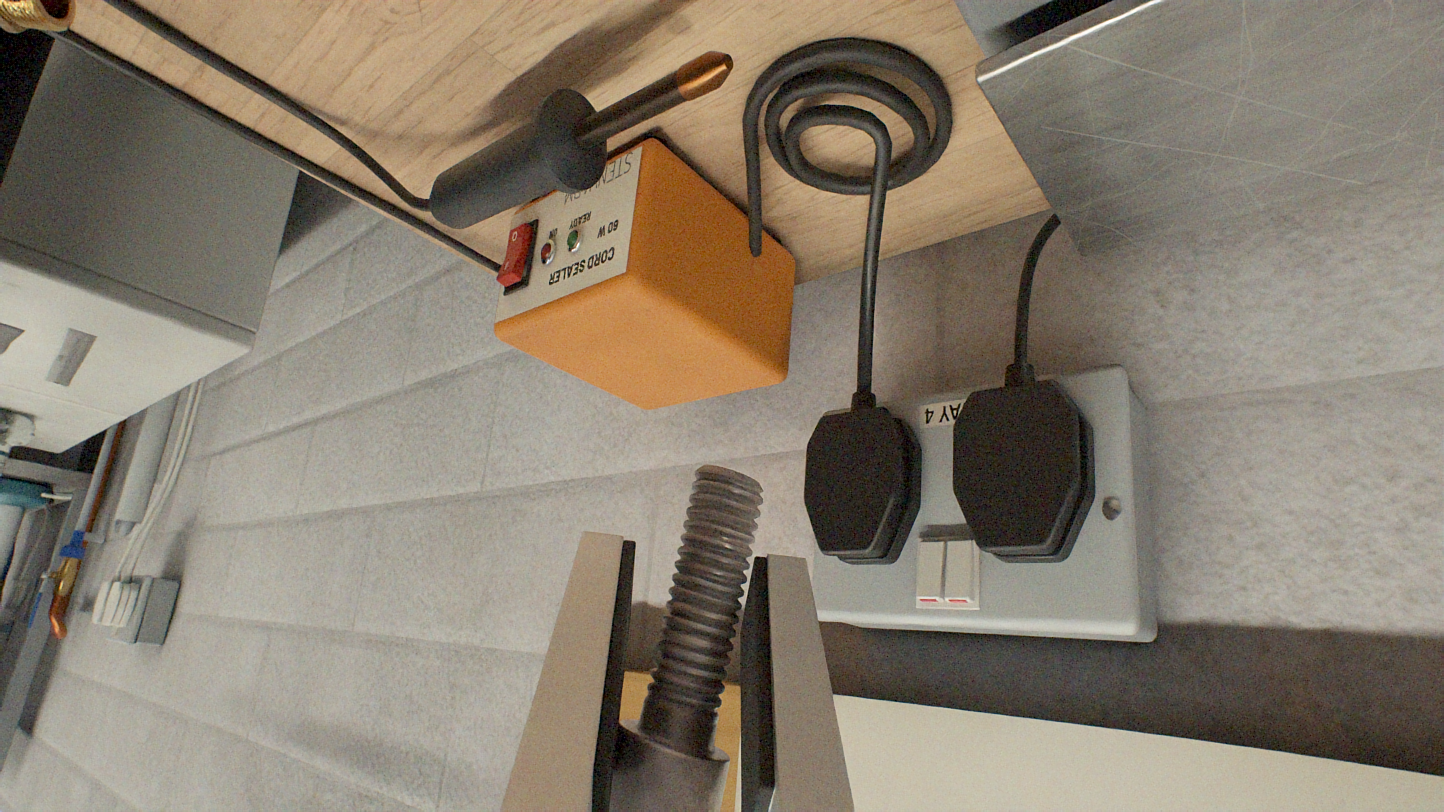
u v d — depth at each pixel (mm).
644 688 452
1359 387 280
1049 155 254
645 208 339
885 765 340
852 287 447
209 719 976
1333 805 240
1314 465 281
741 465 474
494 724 577
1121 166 255
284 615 900
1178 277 328
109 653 1377
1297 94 219
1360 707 257
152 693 1156
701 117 343
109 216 802
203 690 1016
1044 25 232
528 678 563
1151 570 299
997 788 306
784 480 447
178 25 330
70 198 780
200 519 1225
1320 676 266
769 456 461
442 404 762
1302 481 282
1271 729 271
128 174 818
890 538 325
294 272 1216
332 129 370
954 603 310
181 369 986
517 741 553
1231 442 300
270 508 1023
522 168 277
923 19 279
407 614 704
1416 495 261
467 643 630
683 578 113
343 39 324
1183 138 240
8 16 304
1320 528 276
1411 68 208
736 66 312
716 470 116
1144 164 252
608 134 255
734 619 114
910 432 336
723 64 215
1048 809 292
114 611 1147
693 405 514
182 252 847
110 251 799
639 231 336
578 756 89
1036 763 299
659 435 530
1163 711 293
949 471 327
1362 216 290
